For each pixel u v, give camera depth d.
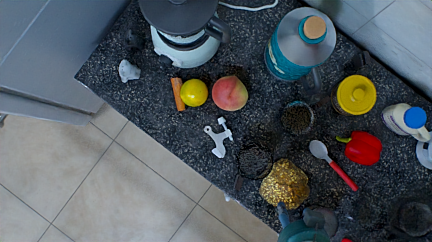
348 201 1.430
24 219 2.256
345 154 1.402
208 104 1.432
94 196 2.261
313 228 1.063
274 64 1.324
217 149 1.423
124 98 1.431
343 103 1.351
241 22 1.438
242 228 2.263
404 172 1.433
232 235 2.262
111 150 2.266
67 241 2.255
